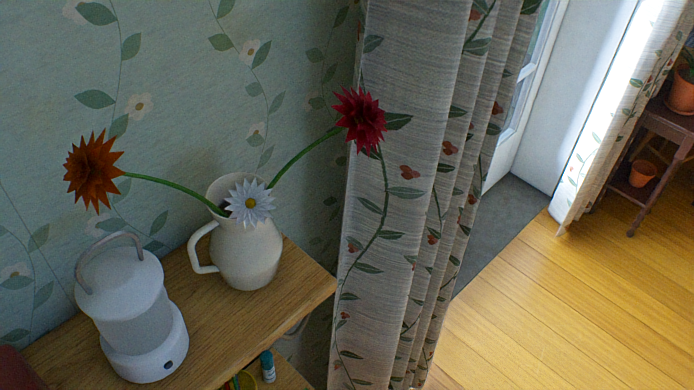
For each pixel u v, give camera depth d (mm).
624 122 1978
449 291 1438
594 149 2148
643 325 2153
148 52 590
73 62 534
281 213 959
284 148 863
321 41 788
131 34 564
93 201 504
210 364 684
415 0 686
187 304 739
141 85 607
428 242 1109
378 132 562
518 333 2113
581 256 2370
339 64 848
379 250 1043
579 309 2193
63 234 639
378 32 746
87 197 490
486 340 2089
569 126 2323
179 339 655
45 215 607
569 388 1971
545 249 2389
